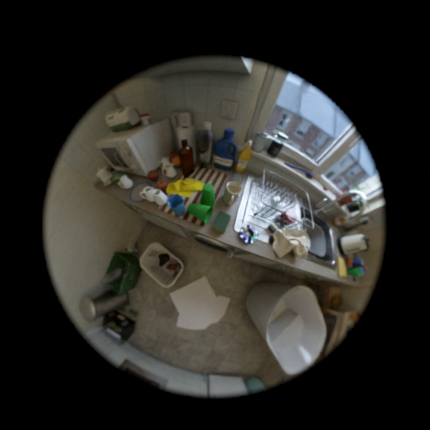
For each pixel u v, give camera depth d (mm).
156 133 379
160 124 362
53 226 214
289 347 548
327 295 729
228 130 362
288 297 871
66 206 287
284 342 589
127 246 1033
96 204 525
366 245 262
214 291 1067
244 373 575
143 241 1196
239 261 1238
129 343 609
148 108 341
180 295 1002
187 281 1082
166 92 256
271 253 409
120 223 851
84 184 375
